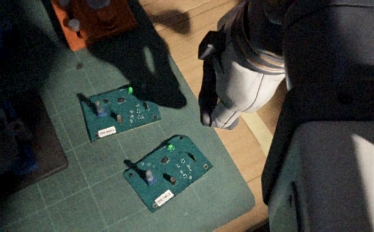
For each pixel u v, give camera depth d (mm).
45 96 549
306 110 157
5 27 562
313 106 158
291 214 162
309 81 196
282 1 239
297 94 162
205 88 445
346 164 148
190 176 501
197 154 512
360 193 143
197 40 583
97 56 572
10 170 499
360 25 193
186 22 596
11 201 494
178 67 567
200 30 590
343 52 190
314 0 211
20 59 572
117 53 574
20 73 563
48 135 516
